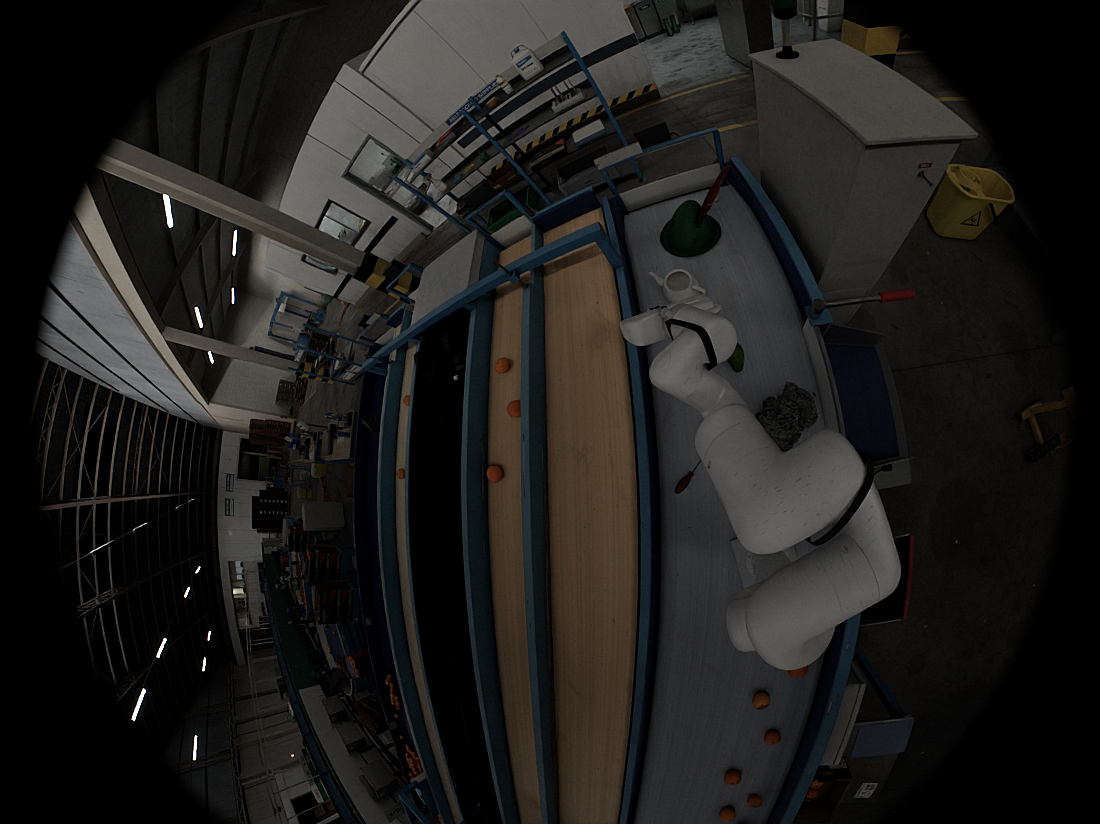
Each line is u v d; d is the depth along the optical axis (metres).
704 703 0.556
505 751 0.741
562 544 0.817
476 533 0.940
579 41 1.480
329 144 2.172
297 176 2.430
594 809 0.488
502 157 3.180
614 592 0.702
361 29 1.712
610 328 0.846
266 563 6.647
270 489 10.846
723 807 0.347
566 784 0.581
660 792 0.485
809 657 0.158
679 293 0.777
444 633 1.127
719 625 0.615
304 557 3.712
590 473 0.808
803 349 0.613
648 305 0.911
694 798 0.415
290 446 9.112
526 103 2.318
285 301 9.406
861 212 0.306
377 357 1.420
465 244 1.153
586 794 0.529
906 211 0.239
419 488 1.208
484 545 0.961
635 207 1.011
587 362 0.872
